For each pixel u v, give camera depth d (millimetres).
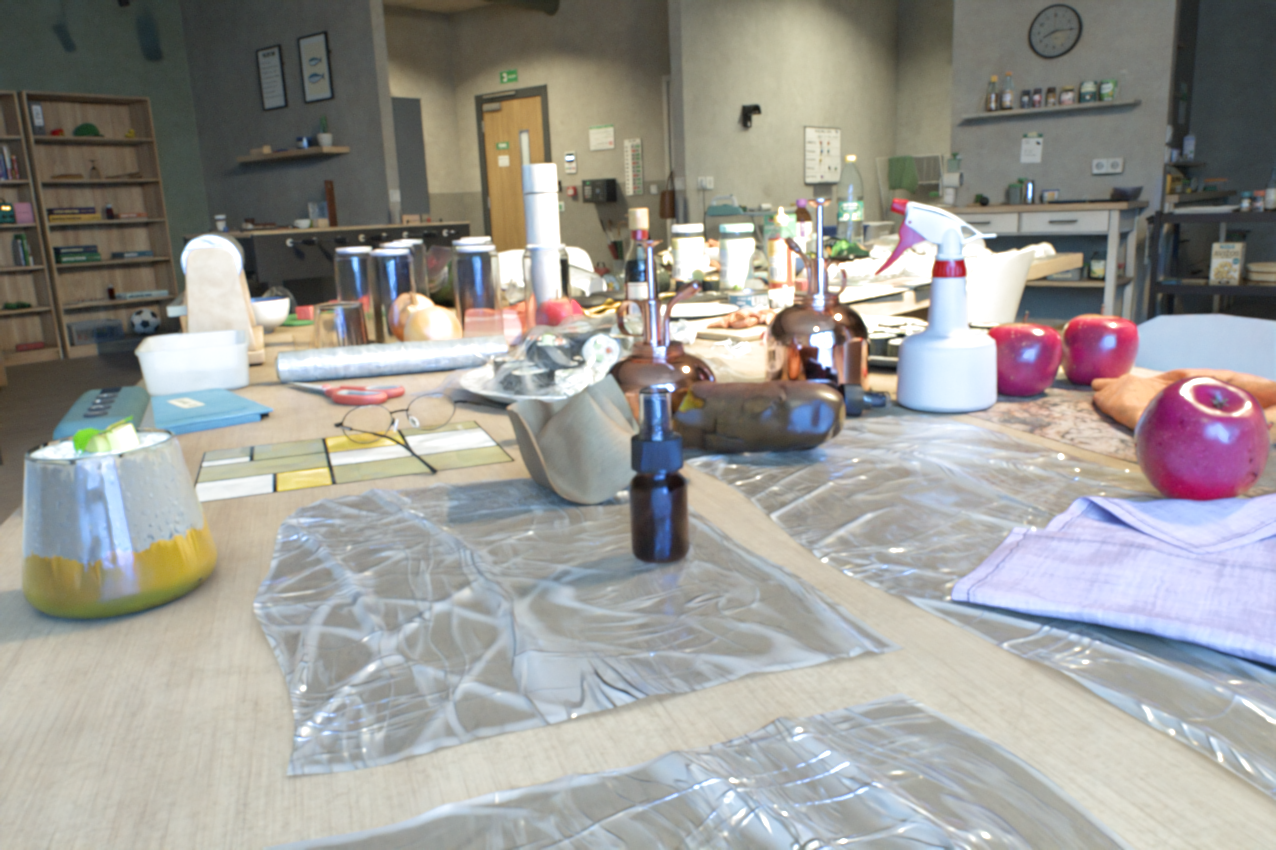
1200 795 331
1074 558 538
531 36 9478
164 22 7960
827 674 426
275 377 1296
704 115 6866
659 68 8595
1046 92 5090
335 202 7193
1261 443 588
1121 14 4800
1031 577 516
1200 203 5482
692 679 426
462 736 388
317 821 338
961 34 5305
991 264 2225
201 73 8028
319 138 6886
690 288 847
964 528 603
